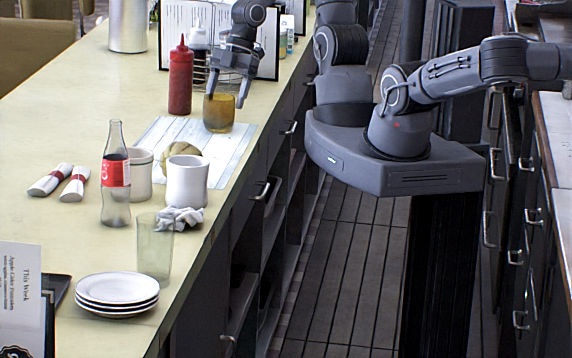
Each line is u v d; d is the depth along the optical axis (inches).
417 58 128.27
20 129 130.66
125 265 99.59
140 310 90.01
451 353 137.38
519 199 169.77
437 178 123.42
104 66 156.42
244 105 143.91
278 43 152.28
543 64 108.49
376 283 198.93
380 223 223.62
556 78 109.92
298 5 176.52
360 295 194.33
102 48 164.92
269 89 150.96
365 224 222.75
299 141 193.10
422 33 127.83
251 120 138.55
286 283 183.75
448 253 133.57
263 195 132.55
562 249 113.82
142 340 87.68
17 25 167.54
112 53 162.76
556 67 108.83
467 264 134.74
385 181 121.71
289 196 175.36
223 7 151.34
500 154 192.42
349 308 189.69
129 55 162.32
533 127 166.87
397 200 235.28
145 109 140.09
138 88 147.96
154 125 134.59
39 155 123.30
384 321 186.21
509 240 172.66
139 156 114.61
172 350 101.28
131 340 87.59
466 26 127.17
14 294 66.29
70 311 91.31
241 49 133.03
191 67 137.72
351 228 220.56
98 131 131.60
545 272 133.94
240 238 148.33
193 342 109.08
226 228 121.54
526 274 153.92
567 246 113.63
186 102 138.42
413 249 137.87
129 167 106.02
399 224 223.71
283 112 157.20
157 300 91.68
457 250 134.07
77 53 161.67
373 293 195.29
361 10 322.19
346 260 208.25
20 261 65.72
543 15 197.76
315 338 179.63
